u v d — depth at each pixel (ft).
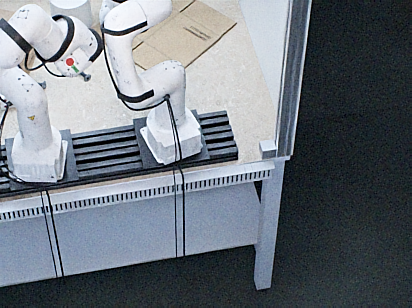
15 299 10.967
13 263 10.335
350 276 11.062
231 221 10.600
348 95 12.669
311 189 11.791
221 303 10.888
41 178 8.744
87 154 8.988
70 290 11.023
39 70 9.804
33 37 7.721
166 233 10.524
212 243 10.437
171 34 10.030
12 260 10.358
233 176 9.028
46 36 7.807
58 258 10.362
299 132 12.318
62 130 9.137
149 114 8.908
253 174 9.053
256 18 9.605
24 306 10.912
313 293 10.941
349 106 12.557
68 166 8.885
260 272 10.636
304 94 12.693
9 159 8.945
